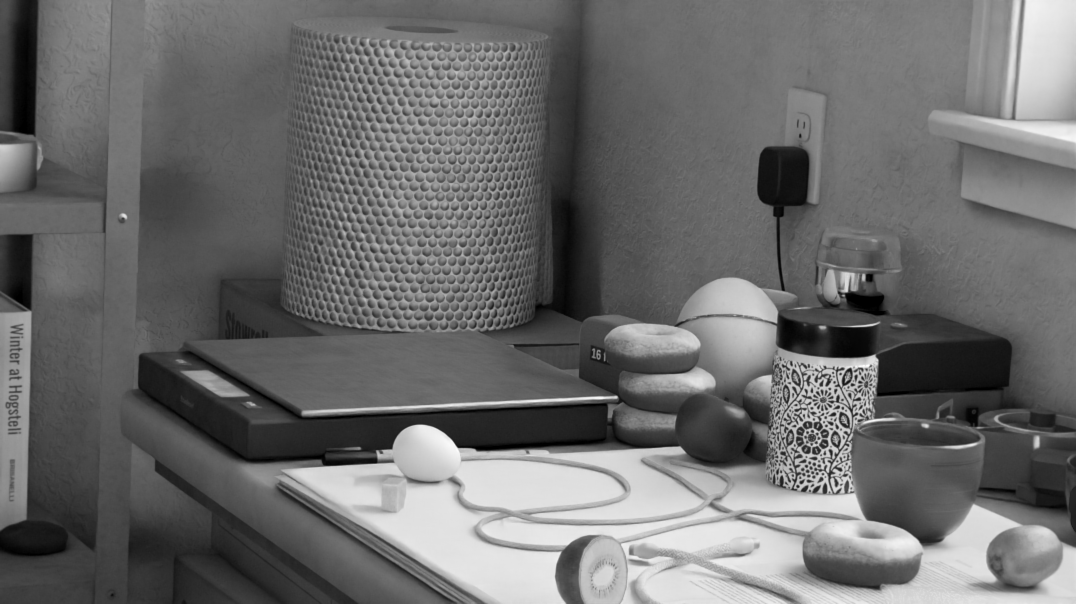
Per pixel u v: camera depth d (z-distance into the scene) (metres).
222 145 3.364
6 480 3.100
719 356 2.739
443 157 3.083
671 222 3.348
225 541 3.377
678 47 3.321
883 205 2.953
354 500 2.301
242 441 2.469
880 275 2.781
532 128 3.151
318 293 3.139
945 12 2.845
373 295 3.109
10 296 3.268
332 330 3.105
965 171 2.801
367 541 2.226
